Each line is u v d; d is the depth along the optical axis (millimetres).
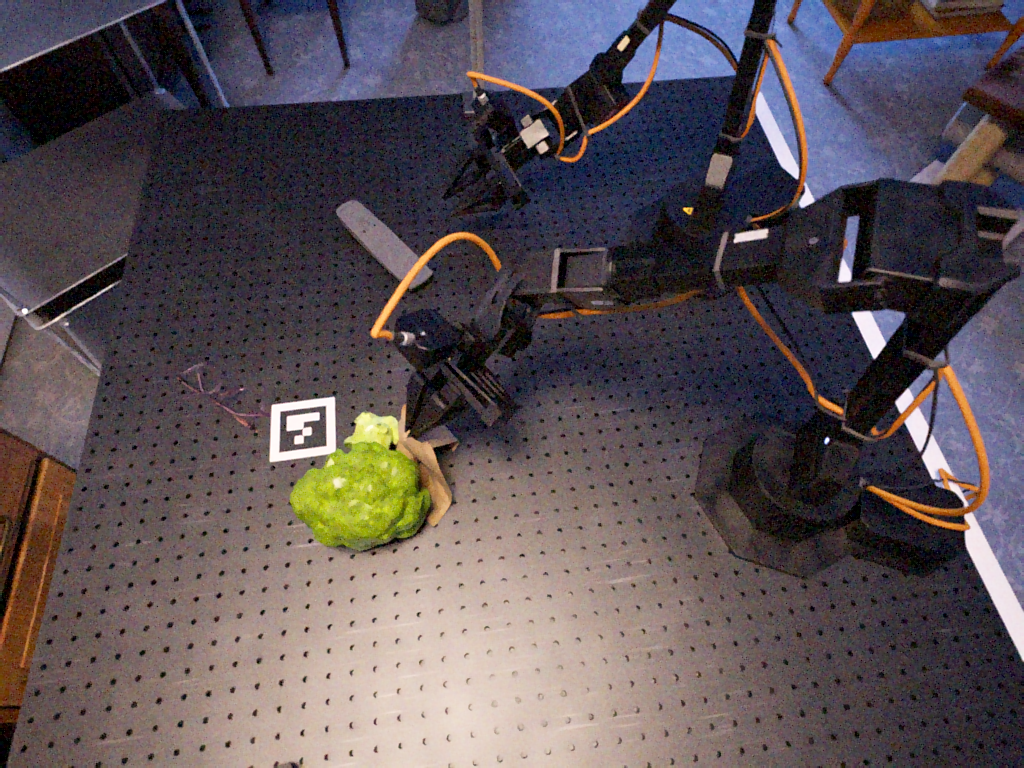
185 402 808
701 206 829
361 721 635
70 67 1774
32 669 653
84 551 713
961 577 721
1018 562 1539
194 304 885
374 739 628
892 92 2427
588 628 683
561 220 980
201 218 965
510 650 682
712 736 636
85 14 1055
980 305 400
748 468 706
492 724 636
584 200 1003
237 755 619
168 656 661
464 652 669
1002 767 630
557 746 628
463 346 577
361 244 931
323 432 791
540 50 2515
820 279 404
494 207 892
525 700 647
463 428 799
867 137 2297
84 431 1653
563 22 2612
